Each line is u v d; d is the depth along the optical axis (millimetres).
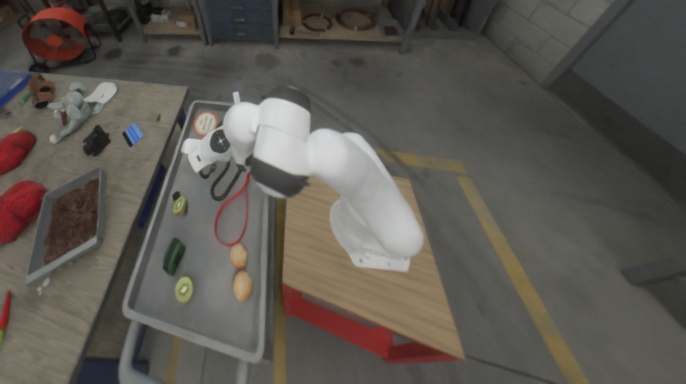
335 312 996
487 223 1253
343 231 712
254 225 813
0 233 830
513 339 965
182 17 2831
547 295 1041
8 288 757
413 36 2442
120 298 1081
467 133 1630
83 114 1240
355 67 2244
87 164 1060
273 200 1315
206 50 2760
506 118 1676
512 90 1841
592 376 880
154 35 3171
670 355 893
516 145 1530
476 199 1338
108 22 2983
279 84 2203
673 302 984
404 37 2217
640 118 1335
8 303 721
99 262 779
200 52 2745
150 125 1181
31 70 2693
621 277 1053
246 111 553
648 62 1303
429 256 690
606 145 1463
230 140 578
